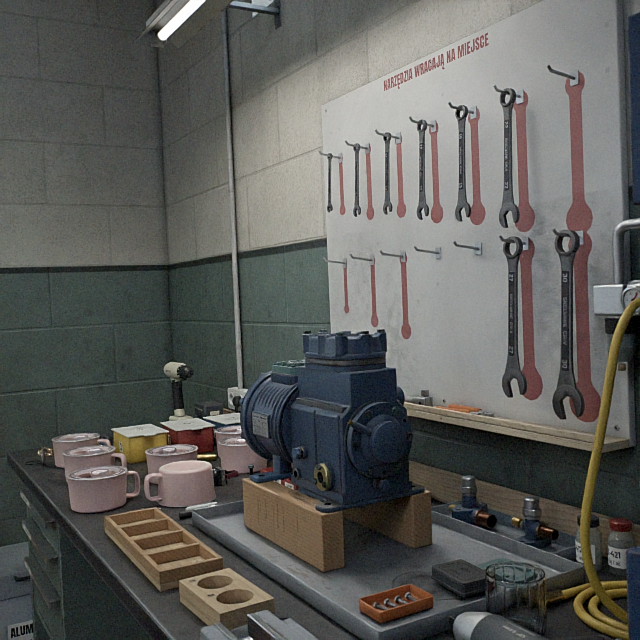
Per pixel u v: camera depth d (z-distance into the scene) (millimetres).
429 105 1660
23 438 2985
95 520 1656
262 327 2494
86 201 3105
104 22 3139
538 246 1407
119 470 1789
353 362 1321
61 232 3055
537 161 1398
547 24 1361
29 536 2268
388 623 1073
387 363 1851
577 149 1317
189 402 3138
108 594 2076
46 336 3028
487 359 1542
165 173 3249
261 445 1559
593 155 1289
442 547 1379
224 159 2693
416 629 1018
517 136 1438
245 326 2611
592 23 1276
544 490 1449
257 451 1589
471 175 1555
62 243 3057
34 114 3001
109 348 3156
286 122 2275
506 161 1410
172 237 3214
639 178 787
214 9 2059
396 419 1326
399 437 1298
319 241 2141
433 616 1033
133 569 1342
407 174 1742
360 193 1916
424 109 1676
